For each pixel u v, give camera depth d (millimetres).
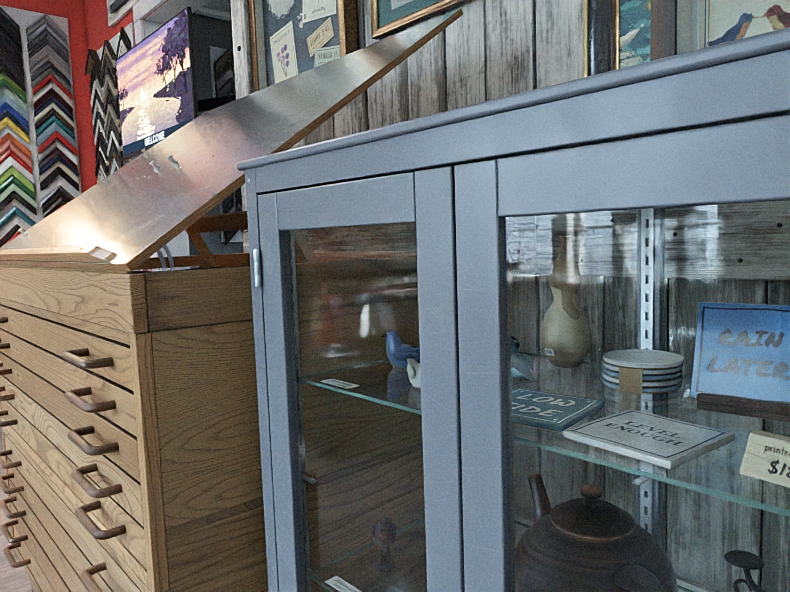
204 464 917
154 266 2033
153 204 1097
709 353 652
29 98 3750
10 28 3652
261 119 1315
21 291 1371
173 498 887
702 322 663
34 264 1252
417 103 1698
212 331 915
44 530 1444
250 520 973
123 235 994
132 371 862
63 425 1204
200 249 1795
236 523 957
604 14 1235
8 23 3645
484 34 1511
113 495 988
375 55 1271
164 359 869
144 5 3144
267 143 1043
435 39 1627
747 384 623
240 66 2370
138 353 844
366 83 1084
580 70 1322
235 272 931
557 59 1362
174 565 893
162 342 866
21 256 1290
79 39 3931
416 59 1686
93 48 3867
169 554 887
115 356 921
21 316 1426
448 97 1613
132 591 961
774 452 458
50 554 1416
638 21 1198
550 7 1363
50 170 3829
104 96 3683
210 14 4401
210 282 905
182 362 887
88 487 947
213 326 916
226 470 941
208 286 903
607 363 742
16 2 3692
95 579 1127
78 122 3949
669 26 687
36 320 1309
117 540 995
